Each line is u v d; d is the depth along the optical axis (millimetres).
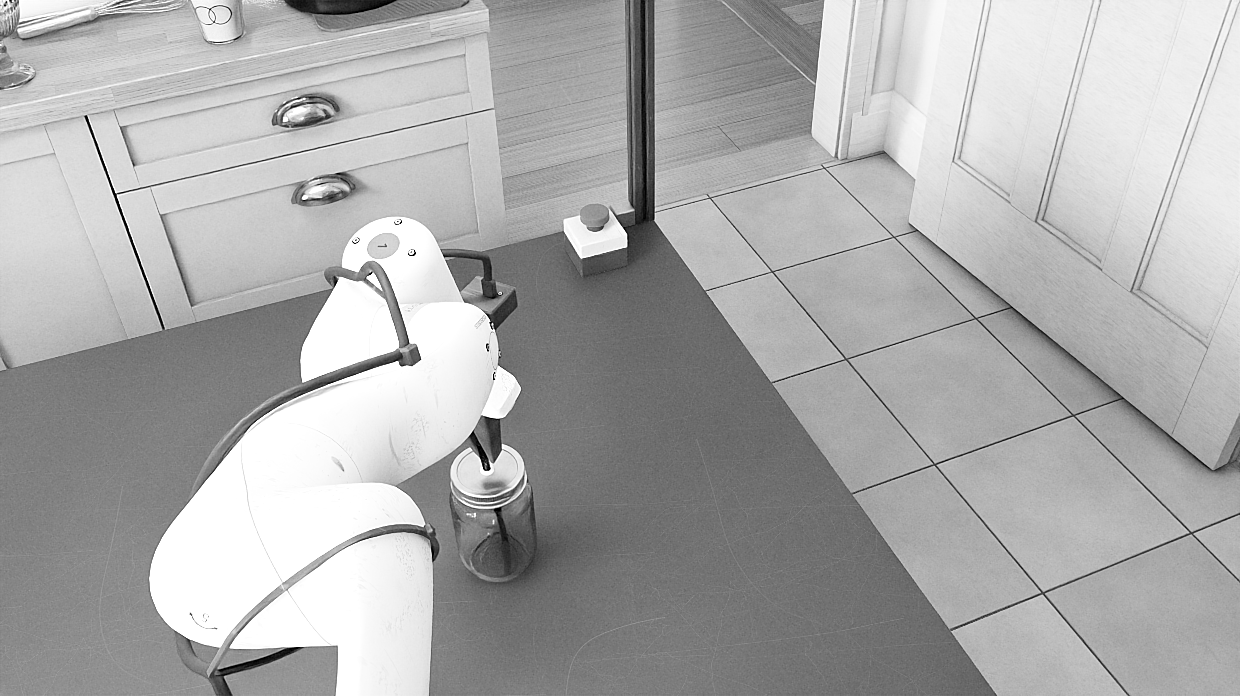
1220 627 1989
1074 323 2458
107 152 1701
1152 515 2176
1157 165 2126
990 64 2448
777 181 3028
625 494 1306
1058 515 2181
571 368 1463
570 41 3631
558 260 1629
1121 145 2202
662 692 1119
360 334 832
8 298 1789
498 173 1991
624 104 3337
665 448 1357
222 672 616
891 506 2206
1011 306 2636
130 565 1245
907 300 2658
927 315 2618
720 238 2849
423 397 752
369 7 1764
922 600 1191
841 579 1213
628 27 1502
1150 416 2347
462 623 1182
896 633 1163
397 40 1749
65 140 1666
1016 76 2391
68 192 1723
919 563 2105
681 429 1380
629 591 1208
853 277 2725
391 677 569
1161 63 2059
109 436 1390
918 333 2573
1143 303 2266
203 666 612
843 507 1286
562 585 1215
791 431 1374
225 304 1939
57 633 1182
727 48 3576
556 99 3366
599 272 1604
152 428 1399
